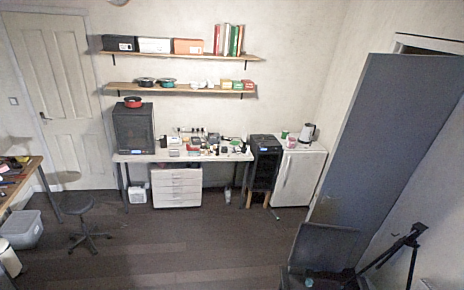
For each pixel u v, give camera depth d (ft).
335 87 9.929
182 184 10.576
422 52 10.358
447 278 6.152
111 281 8.342
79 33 8.525
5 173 7.605
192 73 9.707
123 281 8.368
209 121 10.925
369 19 8.153
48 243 9.445
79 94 9.649
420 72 5.239
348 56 9.155
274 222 11.107
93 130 10.517
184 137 10.727
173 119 10.670
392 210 7.606
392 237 7.642
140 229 10.296
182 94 10.117
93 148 10.990
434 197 6.375
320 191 6.786
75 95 9.652
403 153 6.467
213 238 10.137
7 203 6.728
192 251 9.545
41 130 10.239
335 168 6.396
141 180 12.237
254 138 10.357
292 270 8.811
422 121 5.975
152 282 8.401
